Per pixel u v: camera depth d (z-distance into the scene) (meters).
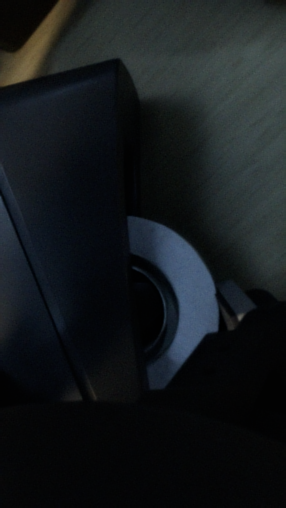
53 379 0.144
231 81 0.178
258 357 0.089
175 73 0.187
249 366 0.085
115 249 0.142
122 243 0.142
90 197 0.143
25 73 0.214
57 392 0.144
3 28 0.197
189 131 0.184
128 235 0.158
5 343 0.149
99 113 0.144
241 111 0.177
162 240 0.155
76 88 0.145
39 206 0.145
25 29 0.205
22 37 0.208
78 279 0.143
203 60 0.182
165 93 0.188
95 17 0.200
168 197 0.188
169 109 0.188
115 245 0.142
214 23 0.181
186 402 0.074
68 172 0.144
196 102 0.183
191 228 0.184
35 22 0.206
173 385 0.087
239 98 0.177
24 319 0.146
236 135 0.177
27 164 0.146
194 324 0.151
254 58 0.175
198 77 0.183
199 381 0.085
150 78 0.191
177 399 0.076
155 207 0.190
